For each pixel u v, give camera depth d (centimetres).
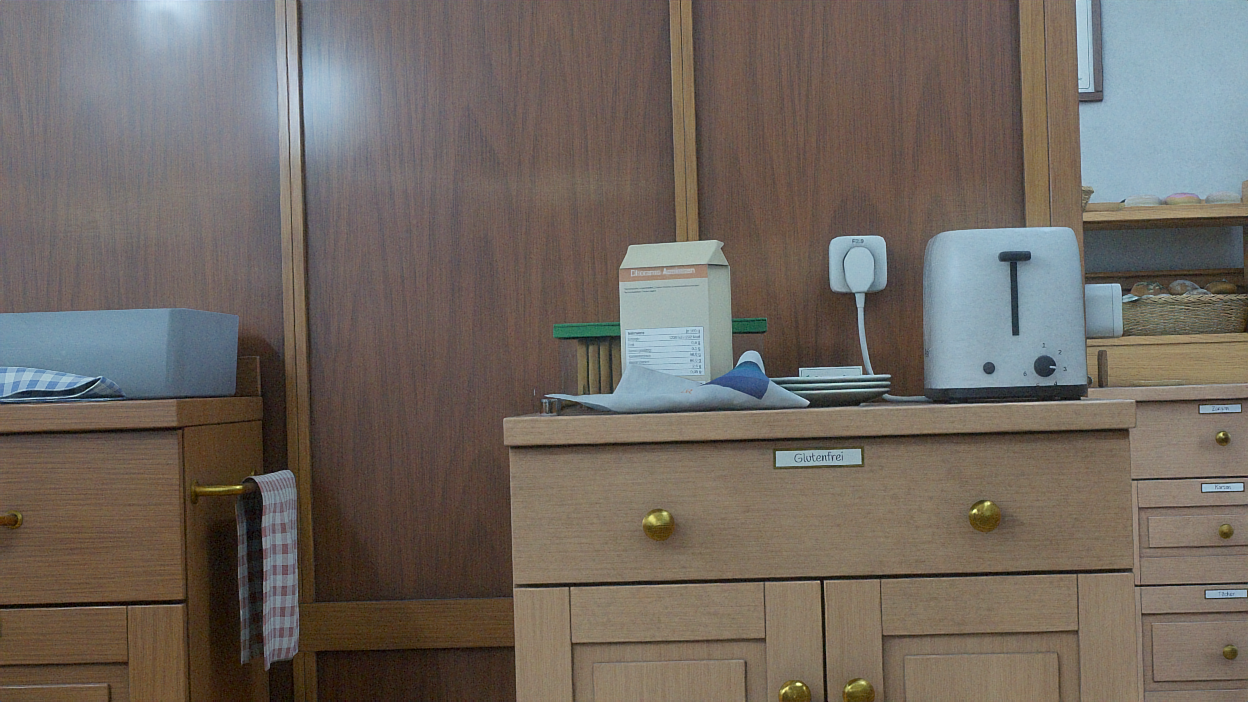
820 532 257.1
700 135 303.2
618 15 303.8
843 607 256.9
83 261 306.3
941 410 254.7
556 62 304.1
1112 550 255.8
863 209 302.2
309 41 305.4
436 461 304.1
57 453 258.1
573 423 256.3
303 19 305.5
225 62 305.8
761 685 257.9
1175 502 541.4
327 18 305.3
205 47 305.9
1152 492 541.6
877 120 302.3
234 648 282.2
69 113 306.6
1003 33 301.8
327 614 302.9
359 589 304.4
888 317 302.0
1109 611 255.7
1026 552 256.1
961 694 256.6
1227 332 586.1
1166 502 541.5
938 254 268.4
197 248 305.7
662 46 303.5
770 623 257.2
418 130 304.7
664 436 255.9
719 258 271.5
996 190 301.6
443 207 304.5
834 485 257.1
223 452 279.3
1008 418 254.4
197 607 263.4
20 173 306.8
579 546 258.1
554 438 256.4
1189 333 584.0
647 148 303.5
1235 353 579.8
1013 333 263.6
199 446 266.7
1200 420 541.4
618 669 258.1
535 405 270.1
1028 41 300.1
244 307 305.4
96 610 257.7
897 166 302.1
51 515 258.0
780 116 302.8
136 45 306.3
